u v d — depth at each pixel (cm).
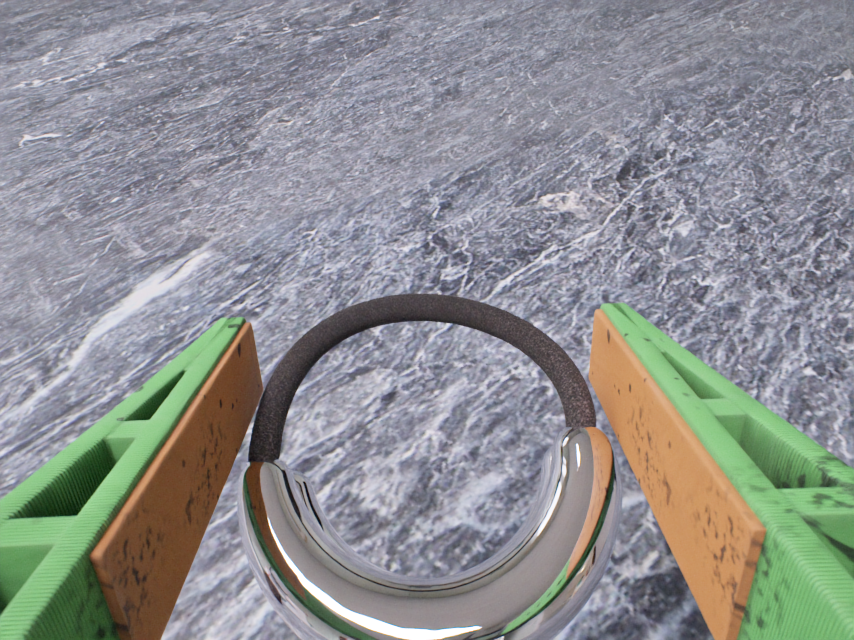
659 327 20.0
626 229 23.8
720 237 23.3
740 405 6.7
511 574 7.6
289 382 9.0
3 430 17.8
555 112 30.7
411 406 18.0
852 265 21.9
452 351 19.5
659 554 14.7
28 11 42.9
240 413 8.8
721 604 5.7
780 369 18.6
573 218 24.4
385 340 19.9
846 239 22.9
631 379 7.9
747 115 29.9
